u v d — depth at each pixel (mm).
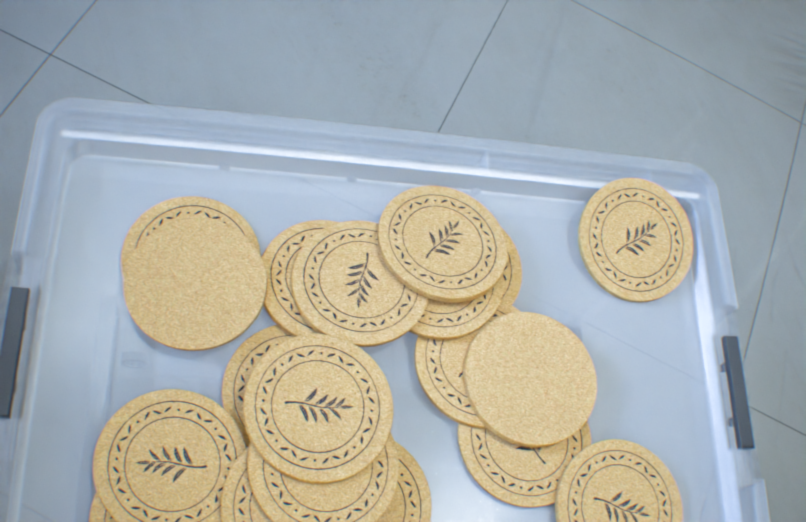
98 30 1041
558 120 1130
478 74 1133
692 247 717
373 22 1132
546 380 642
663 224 714
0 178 939
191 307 610
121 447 565
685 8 1267
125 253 625
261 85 1057
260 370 585
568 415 634
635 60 1202
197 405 587
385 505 578
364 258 650
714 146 1171
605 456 634
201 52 1059
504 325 653
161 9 1072
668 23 1246
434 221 671
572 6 1218
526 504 613
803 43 1295
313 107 1060
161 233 629
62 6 1044
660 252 710
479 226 679
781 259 1119
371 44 1116
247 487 567
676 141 1159
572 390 643
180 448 573
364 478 581
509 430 621
